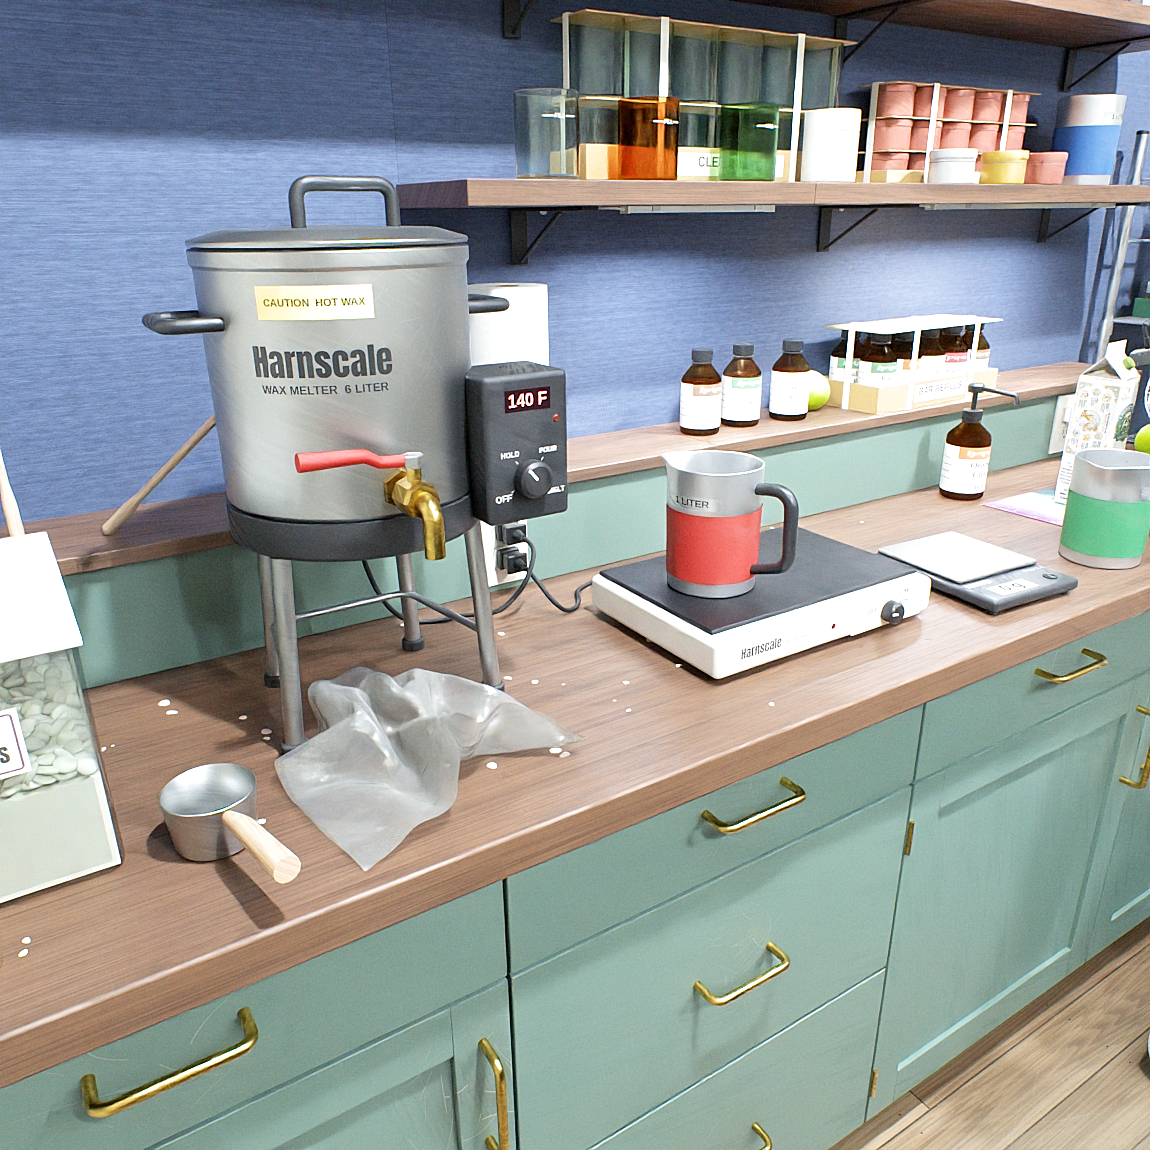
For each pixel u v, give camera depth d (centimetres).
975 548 127.4
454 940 81.7
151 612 99.2
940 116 149.4
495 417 80.3
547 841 76.4
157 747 87.2
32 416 101.0
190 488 112.2
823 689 96.4
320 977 75.0
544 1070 93.8
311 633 110.0
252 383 73.9
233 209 105.5
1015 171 147.5
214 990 63.5
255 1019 72.9
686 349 146.5
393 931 77.7
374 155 112.0
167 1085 65.9
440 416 78.8
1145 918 175.9
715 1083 111.9
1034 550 134.8
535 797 79.1
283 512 77.3
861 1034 128.3
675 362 146.1
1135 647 137.9
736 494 99.6
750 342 153.2
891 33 149.4
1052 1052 160.6
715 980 105.3
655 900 95.1
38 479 103.1
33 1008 58.5
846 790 107.9
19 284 96.7
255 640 106.5
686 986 102.6
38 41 91.5
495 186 100.3
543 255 128.1
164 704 94.7
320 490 76.0
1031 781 134.6
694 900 98.7
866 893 117.5
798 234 151.7
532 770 82.9
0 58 90.3
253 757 85.4
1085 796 146.3
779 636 99.3
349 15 105.8
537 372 81.5
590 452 130.6
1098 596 118.6
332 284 70.4
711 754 85.0
